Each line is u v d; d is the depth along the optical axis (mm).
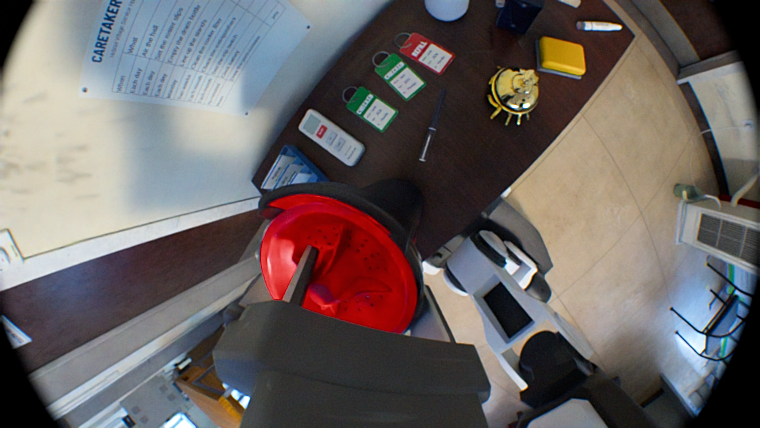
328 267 120
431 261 963
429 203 385
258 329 53
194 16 145
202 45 182
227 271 1284
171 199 322
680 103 504
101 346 385
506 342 360
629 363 793
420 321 119
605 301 875
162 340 735
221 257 1091
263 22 221
